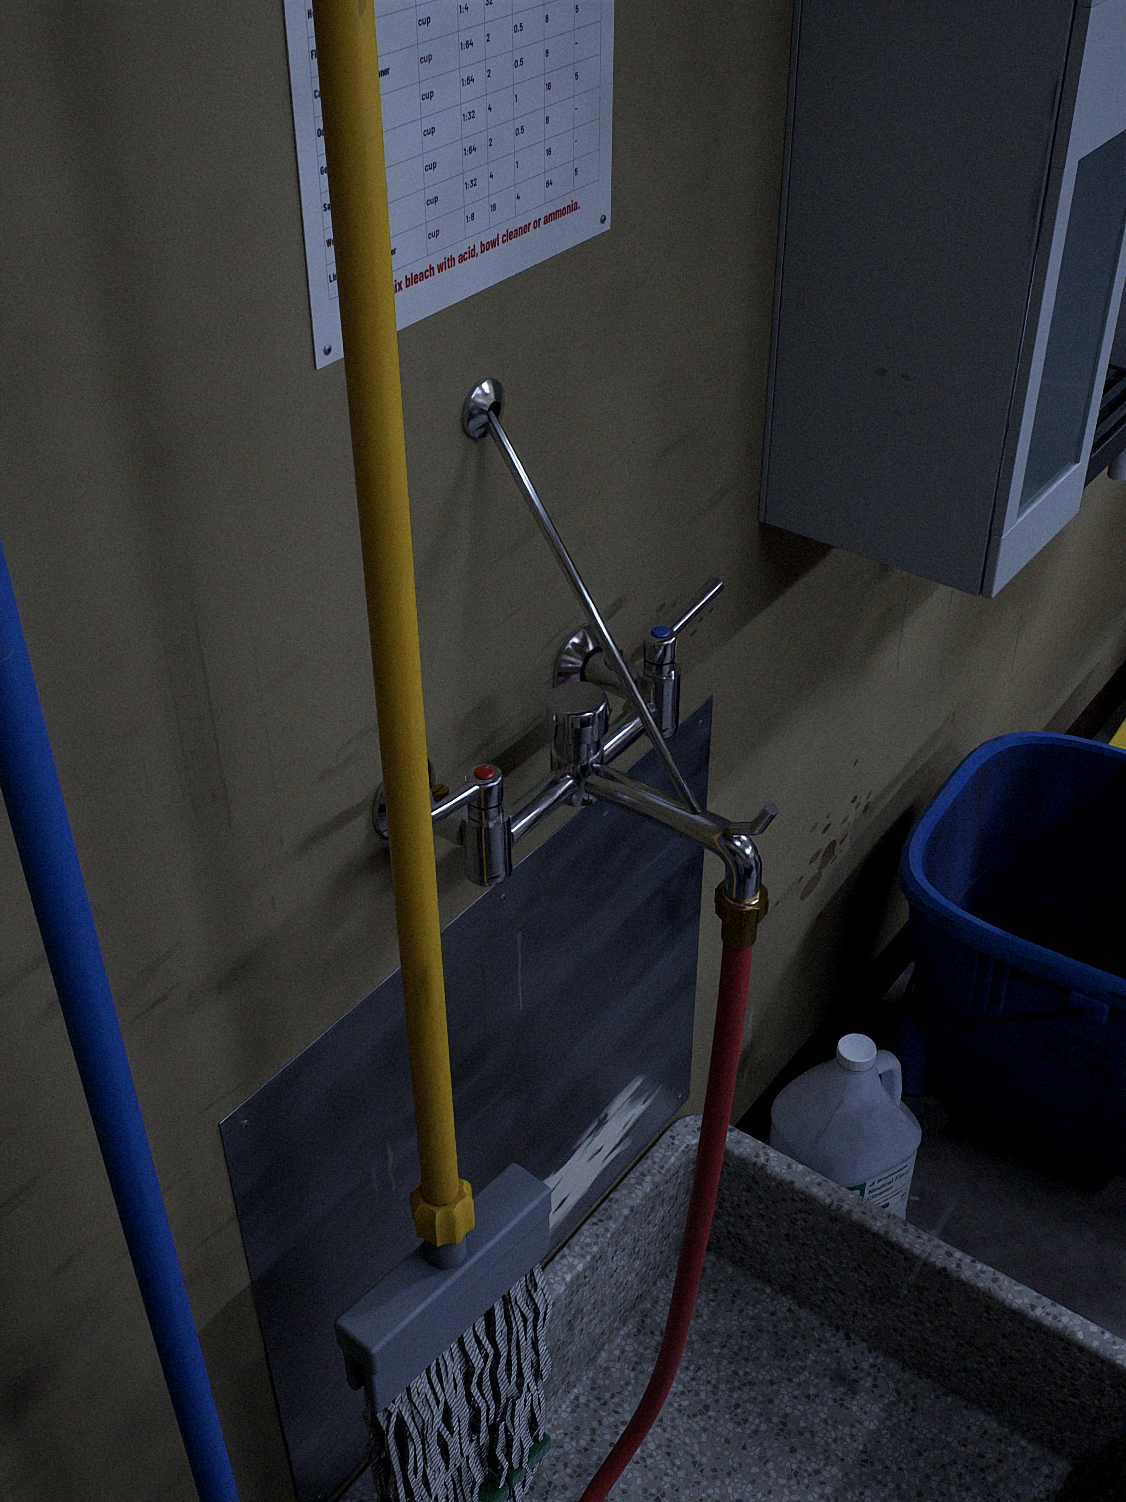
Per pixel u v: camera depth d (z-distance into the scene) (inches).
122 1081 31.30
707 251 48.01
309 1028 46.02
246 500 36.30
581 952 58.17
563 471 46.12
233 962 42.07
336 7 26.09
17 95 28.03
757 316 51.83
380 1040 49.26
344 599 40.35
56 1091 38.33
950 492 51.85
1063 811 83.13
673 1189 70.78
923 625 74.62
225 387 34.54
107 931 37.76
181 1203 44.08
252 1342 49.76
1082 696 103.17
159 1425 47.22
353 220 28.19
